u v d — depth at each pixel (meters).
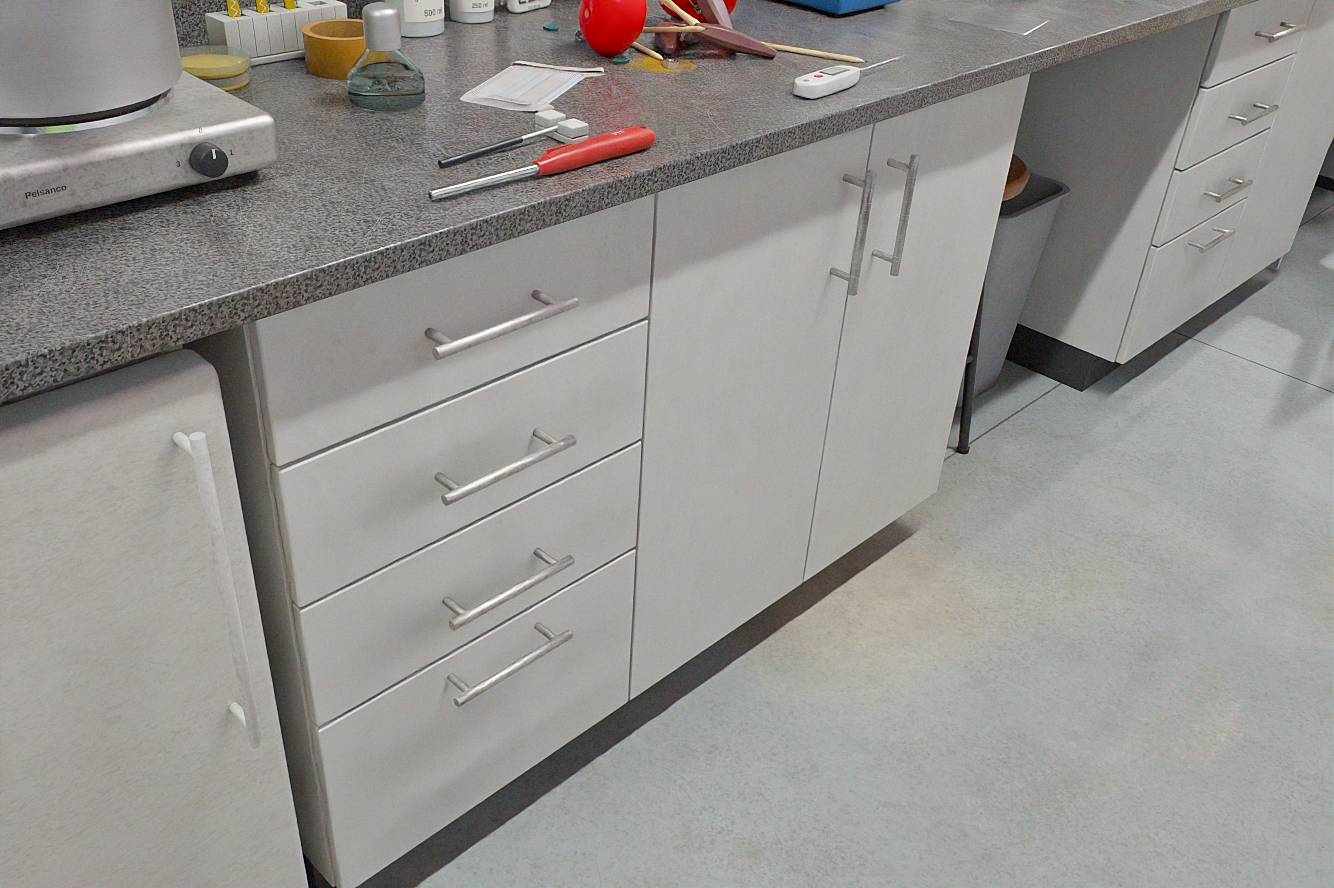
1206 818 1.667
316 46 1.341
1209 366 2.811
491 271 1.120
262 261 0.946
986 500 2.293
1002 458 2.422
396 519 1.169
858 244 1.500
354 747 1.271
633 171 1.162
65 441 0.866
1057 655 1.933
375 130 1.220
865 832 1.613
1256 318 3.048
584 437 1.329
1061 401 2.632
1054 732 1.789
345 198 1.064
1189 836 1.638
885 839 1.605
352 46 1.339
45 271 0.909
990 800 1.672
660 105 1.343
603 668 1.567
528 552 1.345
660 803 1.635
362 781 1.305
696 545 1.605
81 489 0.891
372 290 1.028
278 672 1.236
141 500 0.933
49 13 0.933
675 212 1.276
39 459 0.857
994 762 1.732
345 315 1.019
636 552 1.513
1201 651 1.961
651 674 1.666
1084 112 2.429
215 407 0.946
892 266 1.591
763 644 1.916
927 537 2.182
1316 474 2.438
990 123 1.693
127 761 1.035
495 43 1.522
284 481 1.048
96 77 0.976
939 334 1.865
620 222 1.220
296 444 1.040
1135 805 1.679
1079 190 2.499
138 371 0.916
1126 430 2.543
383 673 1.254
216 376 0.938
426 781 1.391
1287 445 2.528
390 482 1.142
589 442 1.339
